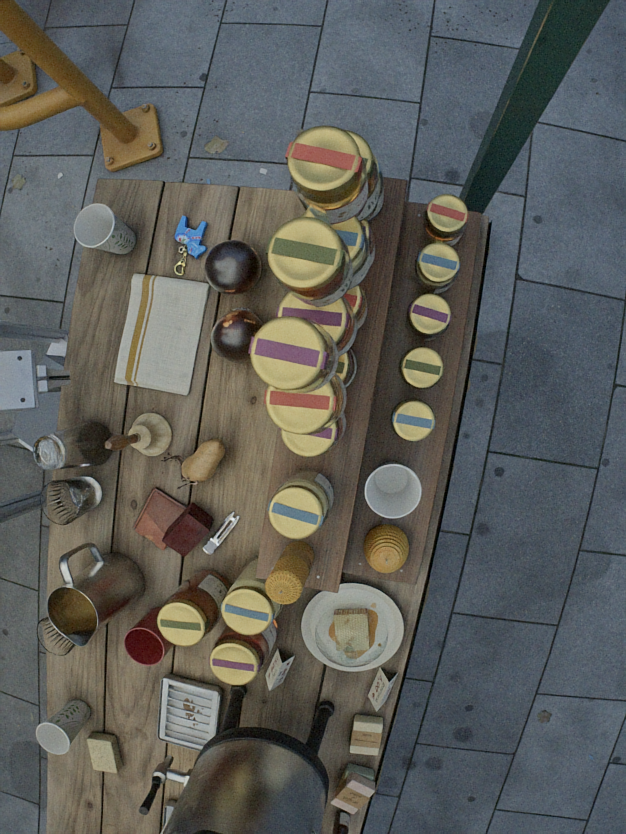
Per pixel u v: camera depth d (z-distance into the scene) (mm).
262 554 755
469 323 850
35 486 1847
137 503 931
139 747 965
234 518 908
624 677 1638
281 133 1677
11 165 1800
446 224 701
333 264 390
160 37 1706
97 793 987
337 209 427
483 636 1689
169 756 792
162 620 776
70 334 929
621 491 1613
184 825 573
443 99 1610
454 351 798
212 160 1708
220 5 1674
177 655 940
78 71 1280
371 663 885
